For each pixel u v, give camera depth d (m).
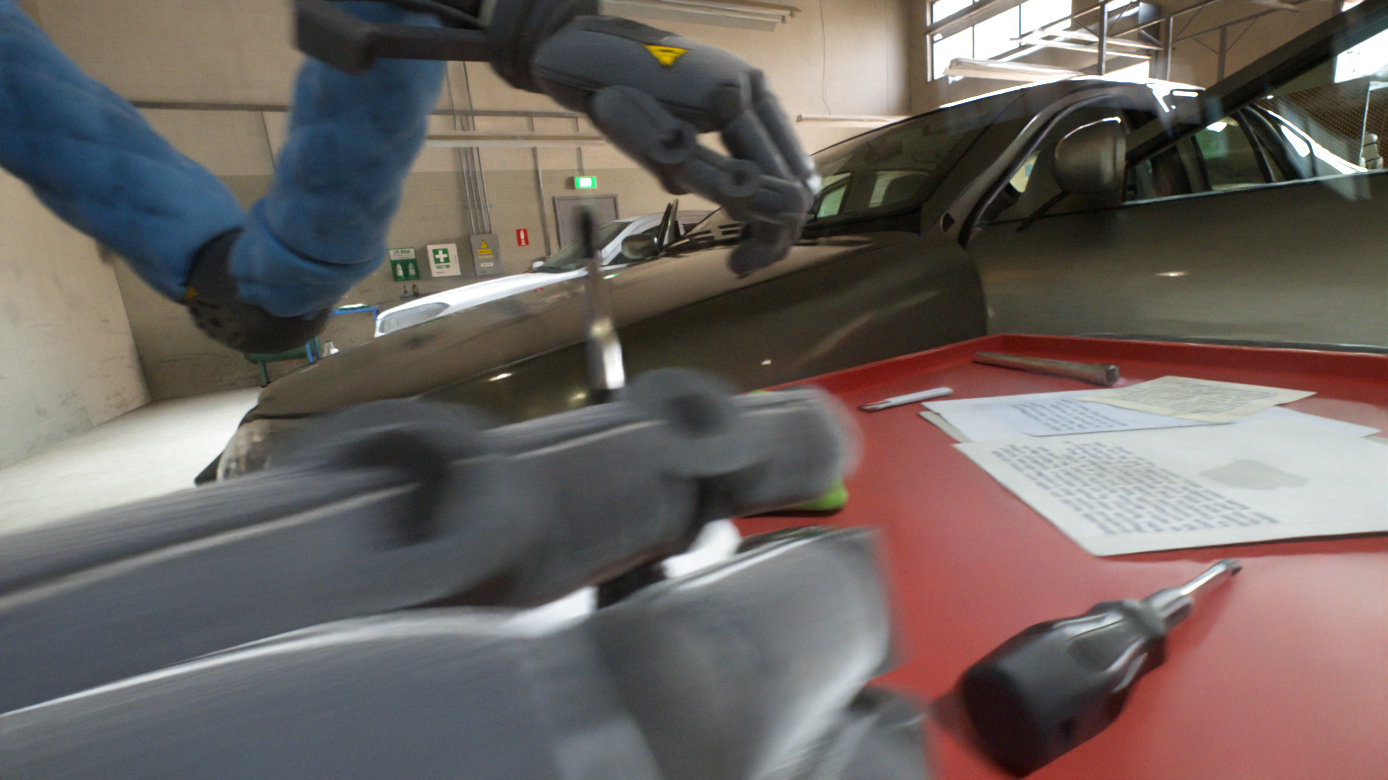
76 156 0.362
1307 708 0.159
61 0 5.921
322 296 0.402
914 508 0.301
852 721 0.076
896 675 0.186
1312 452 0.316
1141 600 0.190
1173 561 0.232
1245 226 0.972
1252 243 0.961
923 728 0.076
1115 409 0.417
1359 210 0.890
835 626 0.060
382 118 0.313
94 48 6.076
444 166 7.743
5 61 0.353
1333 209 0.909
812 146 10.450
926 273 1.167
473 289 4.634
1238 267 0.969
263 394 1.221
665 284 1.238
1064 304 1.133
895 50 11.042
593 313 0.160
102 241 0.382
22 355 4.534
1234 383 0.457
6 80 0.351
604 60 0.250
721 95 0.240
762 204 0.235
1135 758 0.149
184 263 0.393
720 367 0.947
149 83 6.306
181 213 0.393
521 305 1.373
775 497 0.077
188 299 0.400
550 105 8.266
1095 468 0.323
